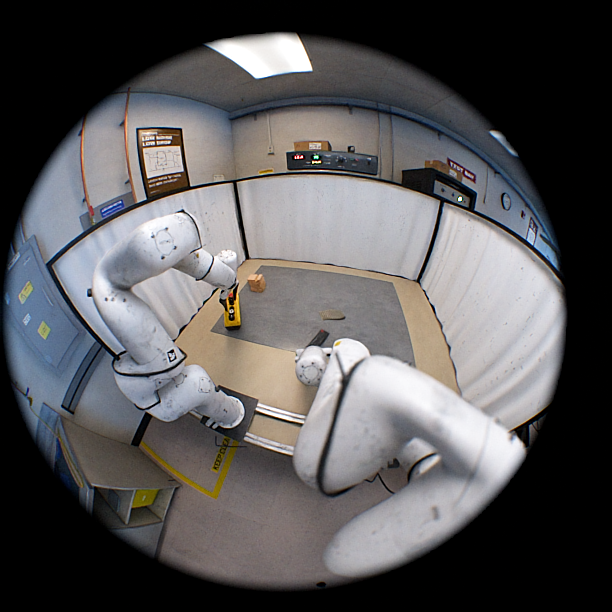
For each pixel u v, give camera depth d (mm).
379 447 68
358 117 780
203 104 558
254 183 971
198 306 989
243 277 1225
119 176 432
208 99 504
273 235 1266
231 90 448
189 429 998
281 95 671
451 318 623
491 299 311
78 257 230
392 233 944
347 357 255
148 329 199
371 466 68
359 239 1064
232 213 1112
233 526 384
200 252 383
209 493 598
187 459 793
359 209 914
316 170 961
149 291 610
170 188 920
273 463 837
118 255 142
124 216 377
